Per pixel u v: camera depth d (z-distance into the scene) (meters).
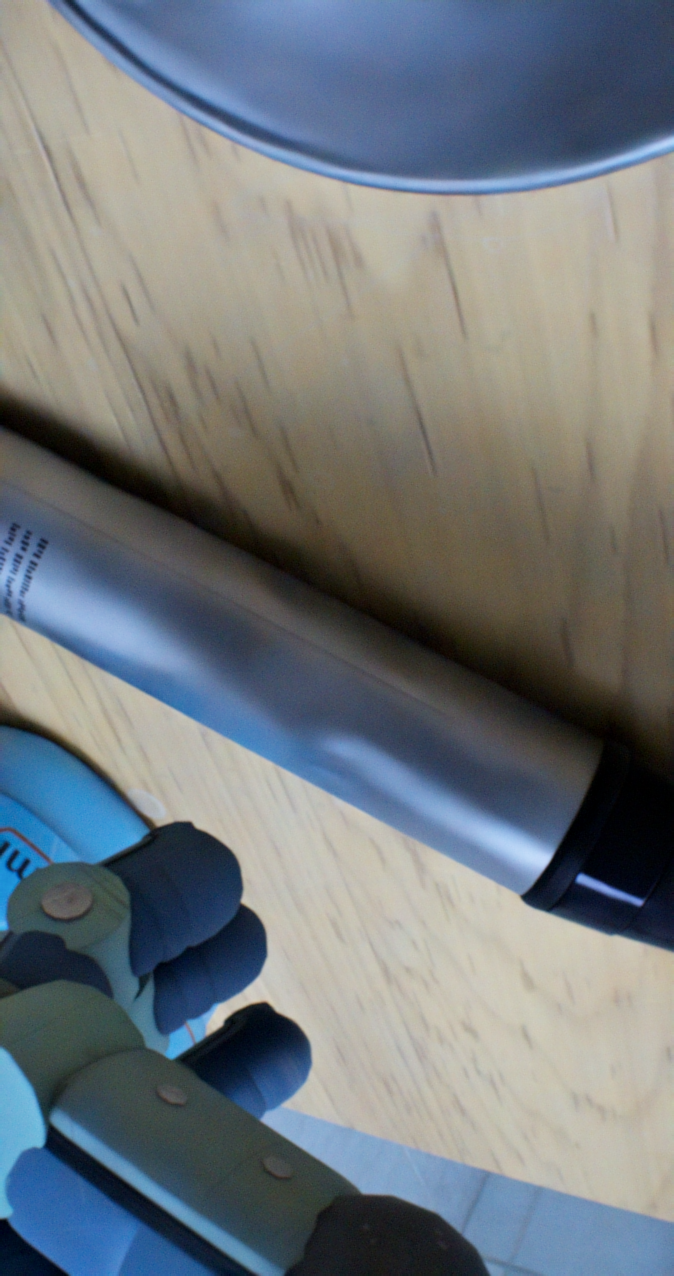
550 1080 0.235
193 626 0.148
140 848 0.125
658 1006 0.199
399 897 0.210
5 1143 0.077
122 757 0.218
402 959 0.225
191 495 0.161
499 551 0.144
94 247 0.138
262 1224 0.072
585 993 0.206
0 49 0.124
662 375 0.118
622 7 0.075
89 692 0.207
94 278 0.142
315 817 0.203
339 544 0.156
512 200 0.112
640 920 0.145
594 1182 0.262
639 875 0.143
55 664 0.206
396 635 0.154
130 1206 0.073
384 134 0.077
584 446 0.129
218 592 0.149
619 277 0.113
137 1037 0.089
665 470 0.126
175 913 0.120
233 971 0.136
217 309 0.137
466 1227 0.802
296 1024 0.145
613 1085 0.225
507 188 0.073
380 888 0.210
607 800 0.144
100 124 0.126
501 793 0.144
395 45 0.081
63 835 0.213
